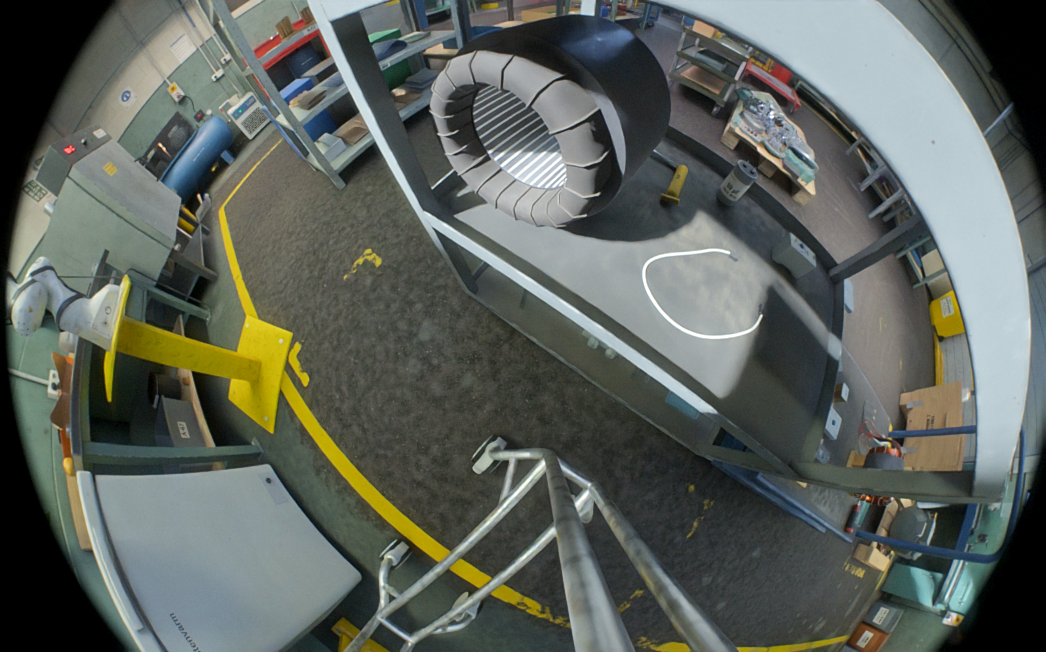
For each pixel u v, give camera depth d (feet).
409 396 2.527
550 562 1.999
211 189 4.279
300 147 3.086
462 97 0.667
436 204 1.224
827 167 4.178
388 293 2.862
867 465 0.861
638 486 2.241
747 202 1.374
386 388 2.546
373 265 2.977
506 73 0.461
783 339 1.093
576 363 2.151
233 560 0.636
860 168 4.847
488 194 1.033
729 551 1.867
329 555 1.647
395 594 1.214
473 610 1.528
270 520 1.402
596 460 2.341
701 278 1.195
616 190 0.764
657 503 2.169
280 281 2.960
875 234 3.513
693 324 1.125
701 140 3.784
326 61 2.685
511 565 1.324
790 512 1.476
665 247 1.244
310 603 0.905
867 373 2.391
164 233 1.496
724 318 1.132
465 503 2.209
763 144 3.261
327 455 2.287
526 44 0.452
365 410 2.469
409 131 3.810
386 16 4.411
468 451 2.374
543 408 2.501
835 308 1.122
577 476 1.516
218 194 4.054
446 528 2.112
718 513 2.063
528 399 2.528
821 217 3.409
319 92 2.076
